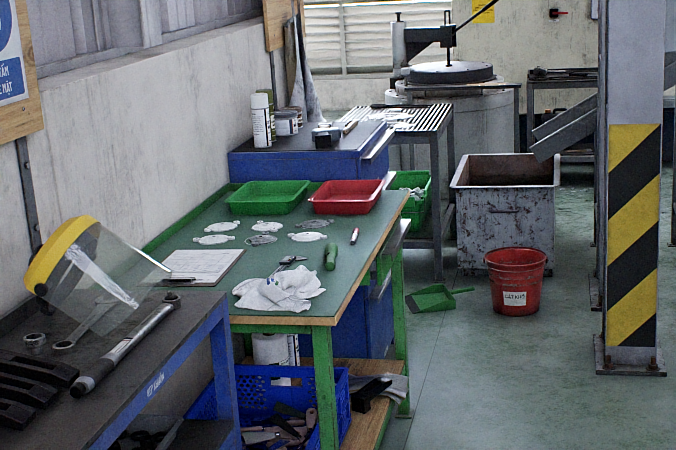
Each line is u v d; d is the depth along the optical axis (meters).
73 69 2.806
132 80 2.873
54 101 2.430
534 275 4.555
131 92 2.866
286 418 3.171
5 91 2.170
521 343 4.313
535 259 4.727
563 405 3.727
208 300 2.302
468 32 7.254
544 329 4.449
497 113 6.367
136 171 2.899
